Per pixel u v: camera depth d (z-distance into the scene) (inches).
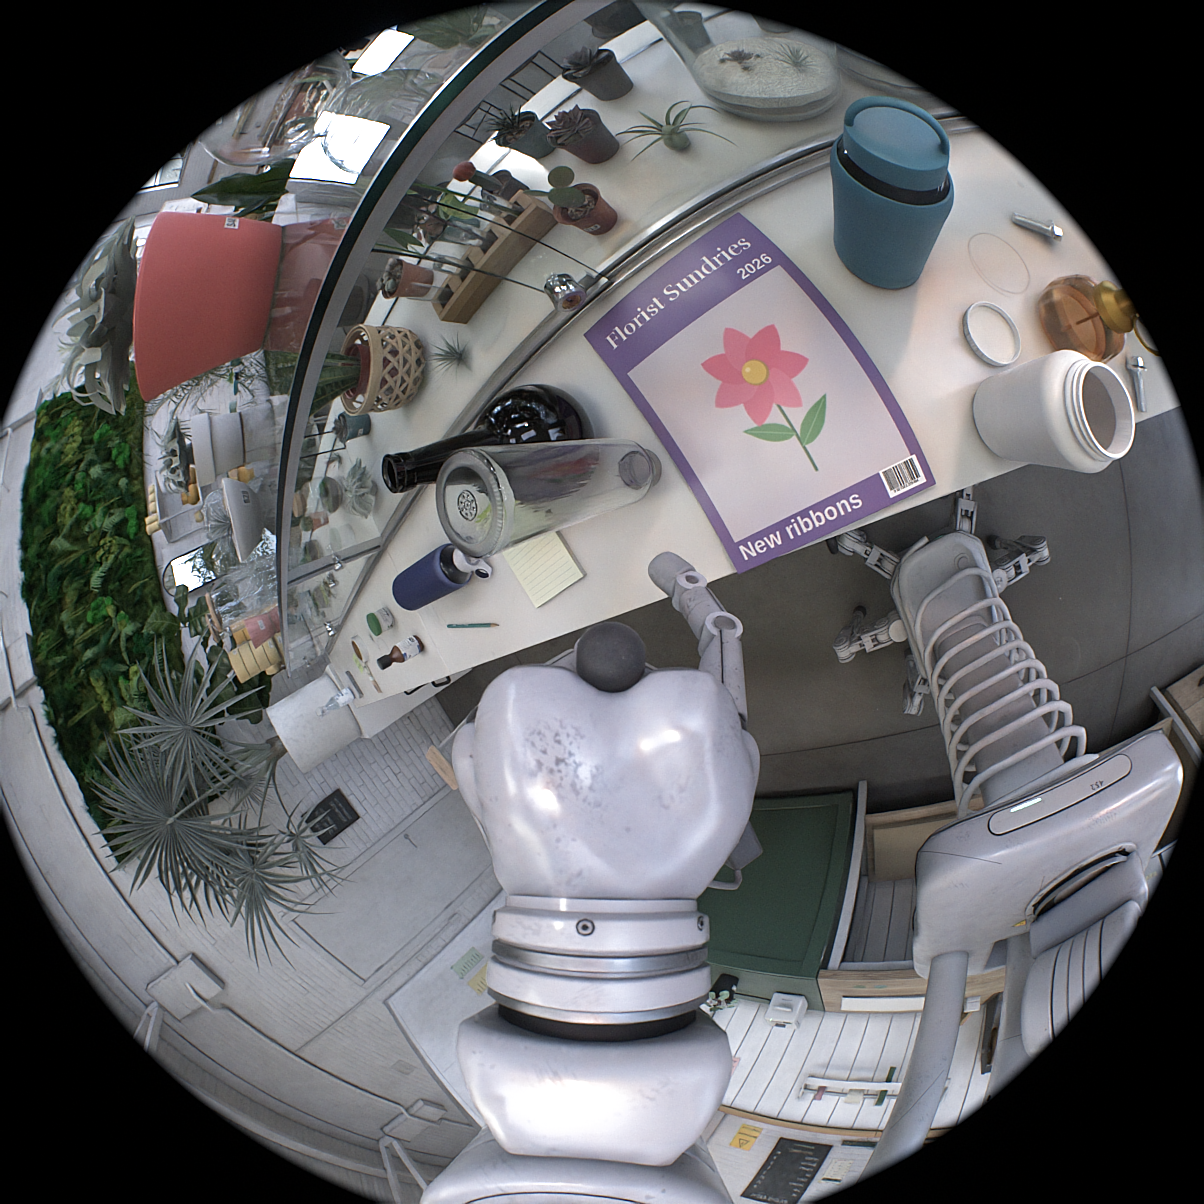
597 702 3.36
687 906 2.75
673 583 7.22
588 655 3.55
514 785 2.90
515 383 15.21
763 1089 17.18
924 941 6.83
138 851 21.98
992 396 4.56
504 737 3.11
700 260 8.44
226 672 55.88
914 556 25.51
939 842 7.24
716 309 9.22
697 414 11.50
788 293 7.66
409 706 81.68
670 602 56.59
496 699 3.39
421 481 10.29
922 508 30.71
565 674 3.50
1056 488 16.91
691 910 2.76
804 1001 25.50
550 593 19.17
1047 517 19.13
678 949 2.31
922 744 39.70
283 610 24.57
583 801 2.84
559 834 2.72
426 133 2.03
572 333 12.64
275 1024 31.75
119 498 41.29
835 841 40.42
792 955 27.77
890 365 7.22
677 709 3.21
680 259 8.74
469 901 104.64
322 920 66.43
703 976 2.17
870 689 42.85
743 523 12.34
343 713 69.87
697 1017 2.03
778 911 35.40
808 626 45.49
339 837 83.11
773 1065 20.89
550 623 20.58
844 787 50.53
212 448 13.14
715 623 6.06
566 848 2.68
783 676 50.49
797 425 9.79
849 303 6.91
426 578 20.59
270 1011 34.02
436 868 101.92
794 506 11.04
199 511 66.54
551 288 9.32
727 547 13.07
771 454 10.73
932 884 6.39
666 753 3.08
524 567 19.45
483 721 3.42
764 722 55.38
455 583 20.77
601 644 3.52
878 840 39.56
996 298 3.30
